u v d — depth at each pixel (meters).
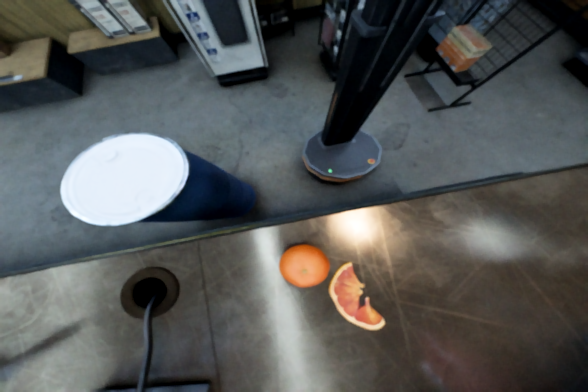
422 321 0.150
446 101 1.359
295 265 0.136
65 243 1.204
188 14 0.980
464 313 0.150
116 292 0.172
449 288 0.156
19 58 1.441
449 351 0.143
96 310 0.168
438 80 1.422
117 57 1.544
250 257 0.174
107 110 1.540
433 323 0.149
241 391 0.143
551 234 0.164
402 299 0.156
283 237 0.178
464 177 1.174
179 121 1.457
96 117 1.524
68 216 1.263
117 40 1.434
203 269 0.173
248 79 1.493
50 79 1.407
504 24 1.560
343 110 0.656
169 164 0.503
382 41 0.400
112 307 0.168
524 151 1.202
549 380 0.134
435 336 0.146
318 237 0.176
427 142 1.266
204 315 0.161
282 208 1.186
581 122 1.240
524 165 1.174
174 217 0.567
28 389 0.153
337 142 0.972
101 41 1.443
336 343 0.149
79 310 0.169
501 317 0.148
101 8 1.254
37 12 1.353
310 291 0.162
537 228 0.166
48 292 0.176
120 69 1.652
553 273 0.155
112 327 0.163
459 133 1.272
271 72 1.557
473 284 0.156
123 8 1.275
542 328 0.144
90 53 1.473
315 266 0.135
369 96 0.605
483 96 1.352
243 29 1.093
